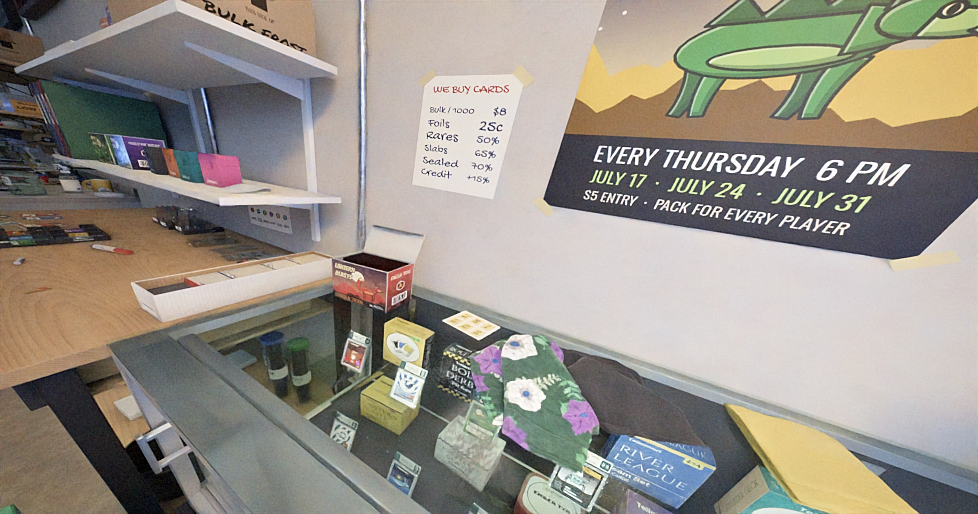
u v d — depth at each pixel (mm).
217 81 810
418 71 566
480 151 553
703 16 353
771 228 383
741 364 451
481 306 673
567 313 570
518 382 387
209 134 1008
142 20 469
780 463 320
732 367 458
